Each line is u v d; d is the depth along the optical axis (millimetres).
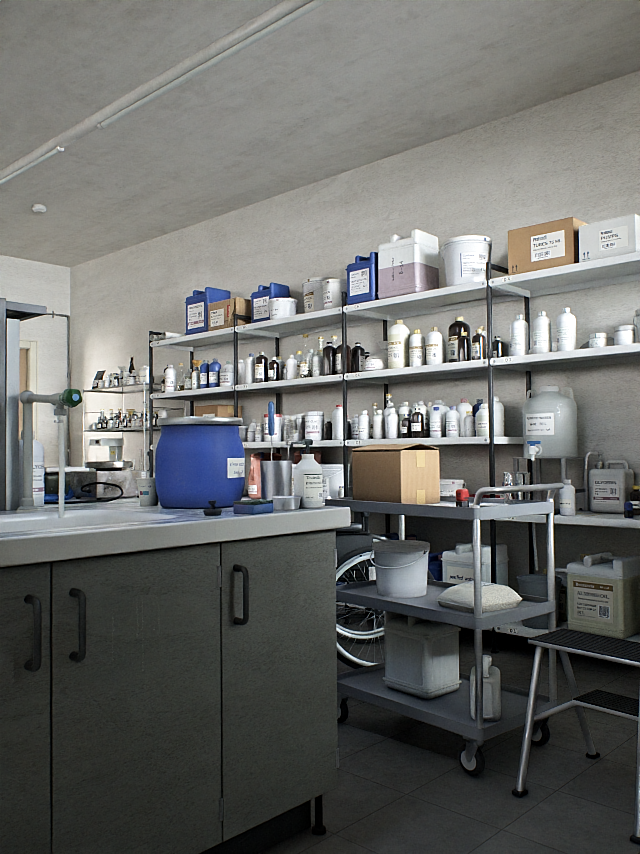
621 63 3875
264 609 1924
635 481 3930
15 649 1458
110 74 3939
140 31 3540
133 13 3394
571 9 3395
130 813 1629
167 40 3620
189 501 2110
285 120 4509
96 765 1574
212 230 6364
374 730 2883
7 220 6369
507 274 4459
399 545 2930
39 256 7536
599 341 3673
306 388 5530
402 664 2843
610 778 2437
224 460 2133
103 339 7520
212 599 1806
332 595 2109
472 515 2445
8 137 4705
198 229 6496
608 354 3590
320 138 4773
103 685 1591
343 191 5358
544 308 4294
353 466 3052
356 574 3997
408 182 4967
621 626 3599
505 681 3479
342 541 3688
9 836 1438
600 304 4072
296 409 5646
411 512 2645
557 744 2726
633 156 3963
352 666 3611
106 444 6739
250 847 1972
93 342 7650
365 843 2048
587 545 4100
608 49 3738
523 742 2346
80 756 1549
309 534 2050
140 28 3515
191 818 1743
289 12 2648
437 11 3403
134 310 7150
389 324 5057
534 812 2214
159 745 1687
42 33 3546
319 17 3441
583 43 3681
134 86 4071
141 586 1665
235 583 1858
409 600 2835
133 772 1637
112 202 5945
